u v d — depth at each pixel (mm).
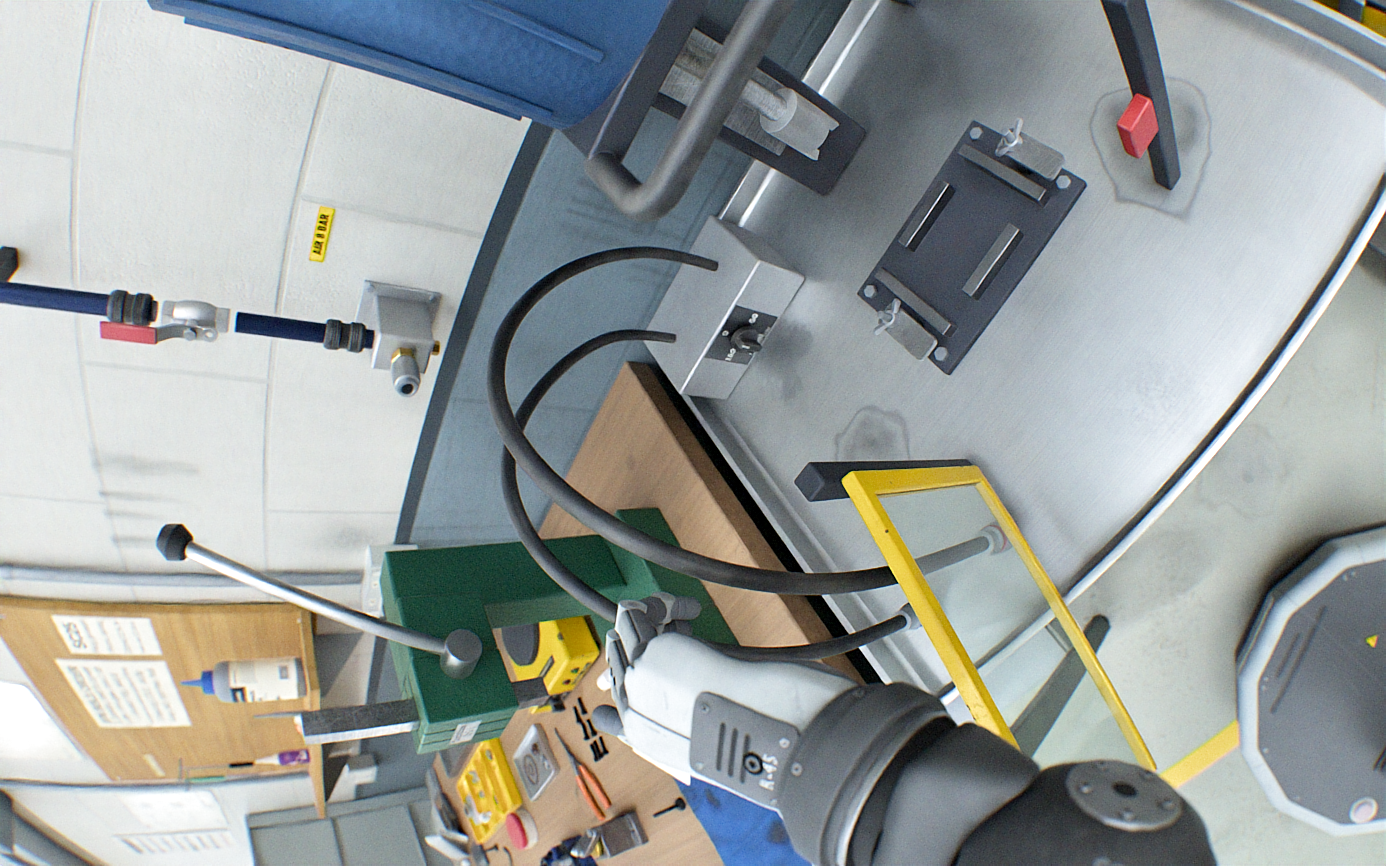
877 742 137
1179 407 349
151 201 343
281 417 556
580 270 464
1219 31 315
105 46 244
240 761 910
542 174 556
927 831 115
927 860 114
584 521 271
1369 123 233
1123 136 279
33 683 464
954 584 471
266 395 528
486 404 717
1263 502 809
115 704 601
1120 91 384
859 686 167
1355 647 507
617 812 726
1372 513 641
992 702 235
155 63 281
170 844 1037
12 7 166
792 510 612
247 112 356
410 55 170
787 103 309
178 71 298
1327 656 539
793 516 609
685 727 179
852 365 575
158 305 397
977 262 473
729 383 682
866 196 576
